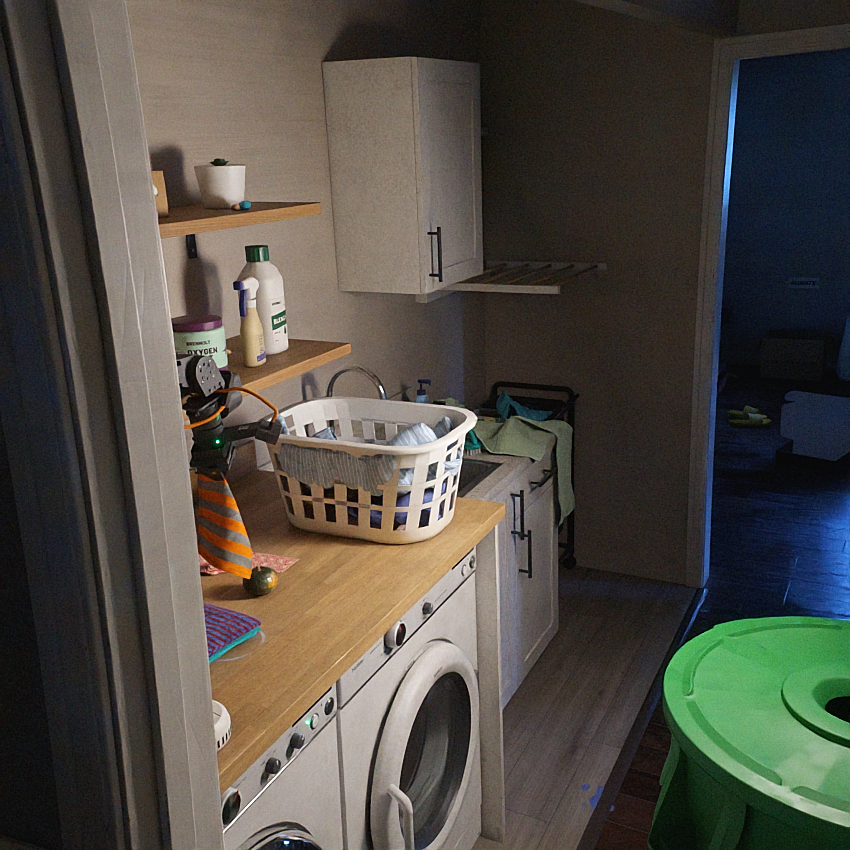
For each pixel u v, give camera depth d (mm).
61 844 988
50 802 979
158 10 2352
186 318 2219
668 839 1876
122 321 844
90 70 795
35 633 924
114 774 919
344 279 3138
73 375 816
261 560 2214
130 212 858
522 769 3064
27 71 757
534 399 4214
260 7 2689
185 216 2148
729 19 3433
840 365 7288
